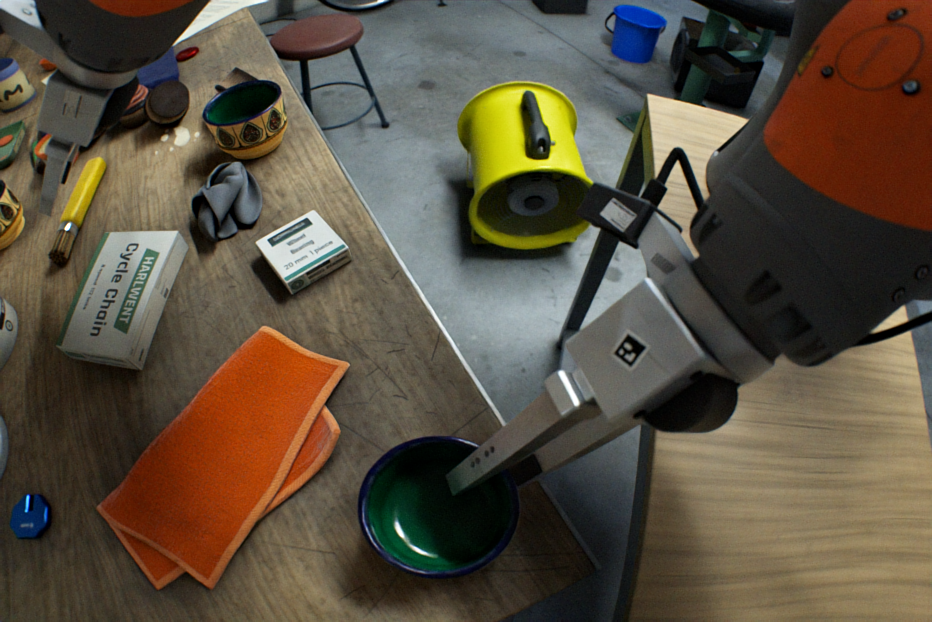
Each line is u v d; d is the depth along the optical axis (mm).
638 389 202
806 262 155
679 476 381
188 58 650
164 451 313
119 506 286
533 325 1426
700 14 2779
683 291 204
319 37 1359
